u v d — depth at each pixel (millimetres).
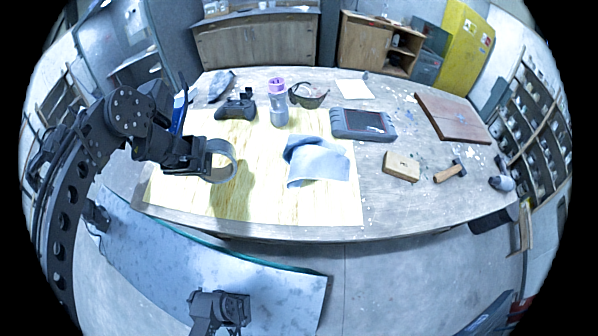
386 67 2215
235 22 1596
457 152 513
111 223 440
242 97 620
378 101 660
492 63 1290
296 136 446
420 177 456
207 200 419
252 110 550
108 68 1499
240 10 1698
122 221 458
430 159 495
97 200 486
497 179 380
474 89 1998
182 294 352
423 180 451
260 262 877
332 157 449
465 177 448
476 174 452
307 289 396
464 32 1212
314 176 437
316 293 388
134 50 1780
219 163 484
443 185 437
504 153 1346
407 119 605
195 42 1888
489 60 1341
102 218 392
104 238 389
